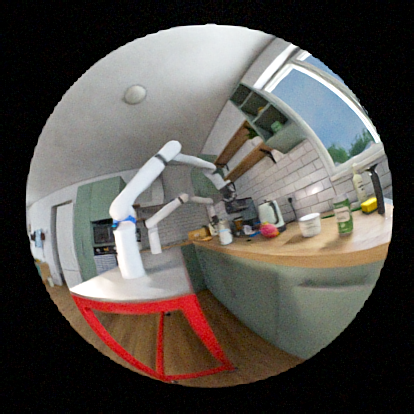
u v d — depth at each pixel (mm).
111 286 174
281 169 722
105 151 1121
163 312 651
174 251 769
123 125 902
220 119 1299
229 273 614
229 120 1135
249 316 415
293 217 686
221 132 1365
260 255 341
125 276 260
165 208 901
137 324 478
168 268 371
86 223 861
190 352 239
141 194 1898
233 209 911
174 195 2174
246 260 443
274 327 220
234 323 560
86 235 817
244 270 462
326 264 121
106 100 388
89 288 111
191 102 975
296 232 389
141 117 937
